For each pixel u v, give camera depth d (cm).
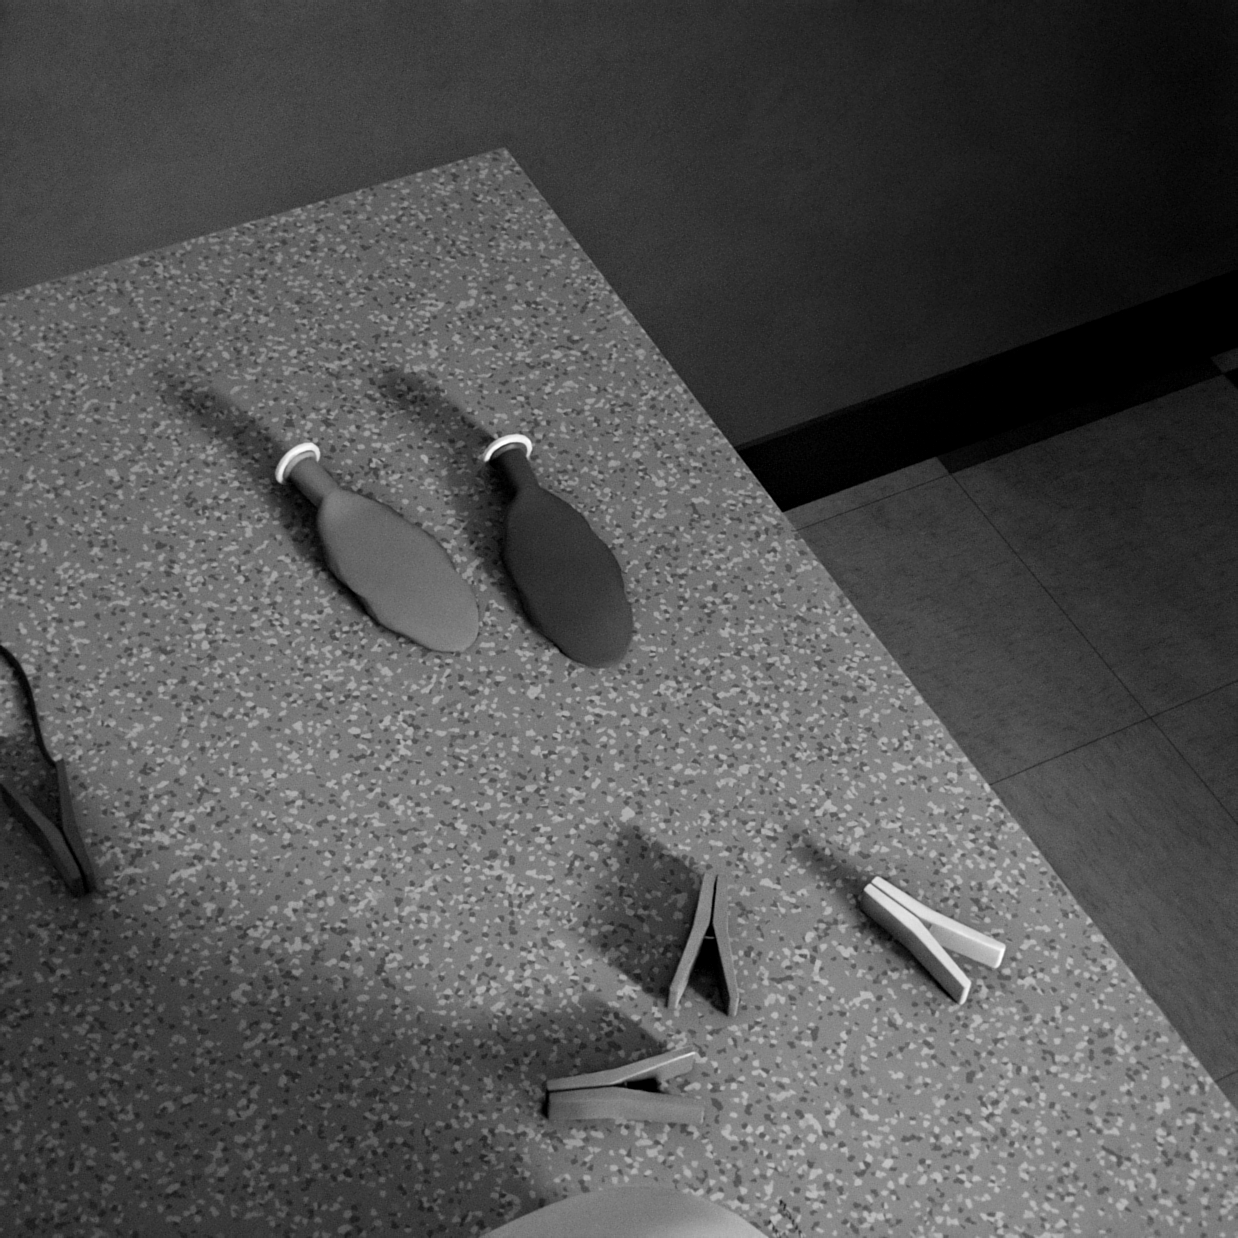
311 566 105.4
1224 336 249.2
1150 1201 89.7
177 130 169.8
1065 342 236.9
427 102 178.7
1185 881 210.7
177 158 171.5
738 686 102.9
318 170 178.3
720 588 106.1
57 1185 87.4
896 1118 91.1
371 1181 88.2
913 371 229.1
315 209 119.0
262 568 105.2
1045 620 227.4
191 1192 87.5
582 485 109.2
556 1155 89.3
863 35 195.3
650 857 97.5
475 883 96.2
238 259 116.6
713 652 104.0
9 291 172.5
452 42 176.0
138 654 101.9
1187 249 236.4
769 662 103.8
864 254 214.0
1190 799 216.0
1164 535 234.8
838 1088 91.7
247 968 93.2
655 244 200.5
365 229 118.4
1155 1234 89.0
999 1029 93.7
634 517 108.3
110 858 95.8
